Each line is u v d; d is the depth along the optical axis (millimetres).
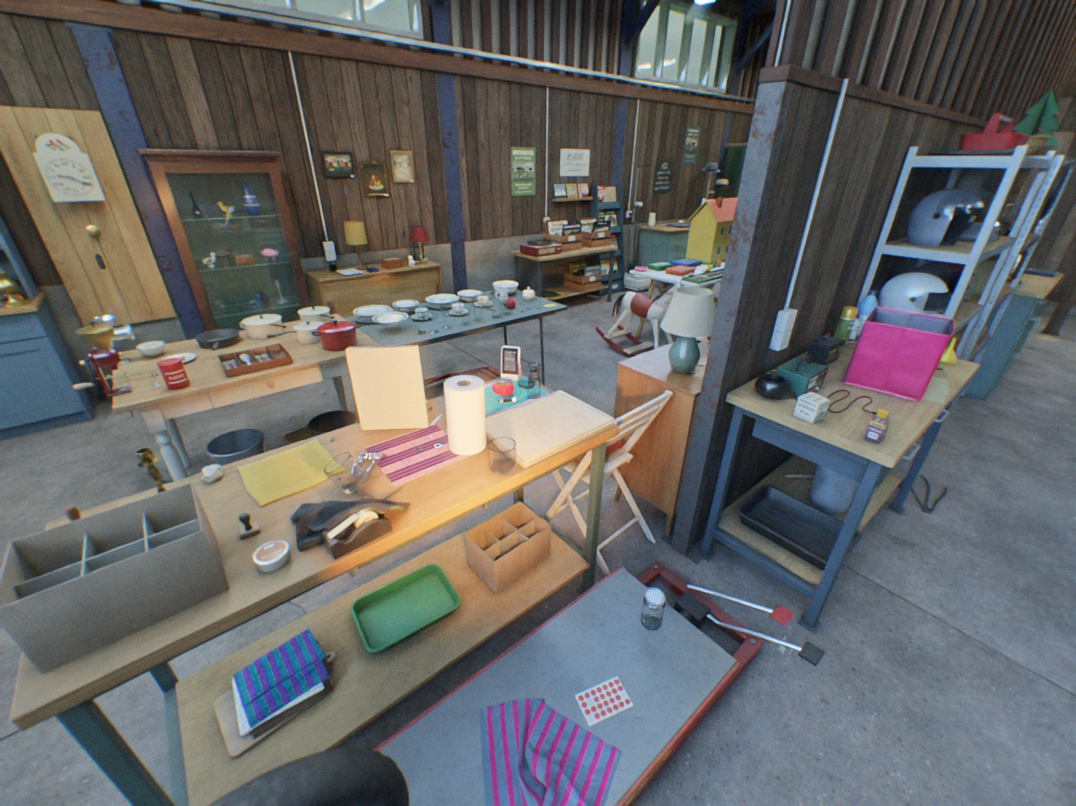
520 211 5563
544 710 1432
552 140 5493
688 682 1528
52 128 3000
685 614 1883
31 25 2816
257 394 2355
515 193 5420
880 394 1873
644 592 1848
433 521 1239
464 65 4510
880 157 2040
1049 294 6048
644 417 2026
